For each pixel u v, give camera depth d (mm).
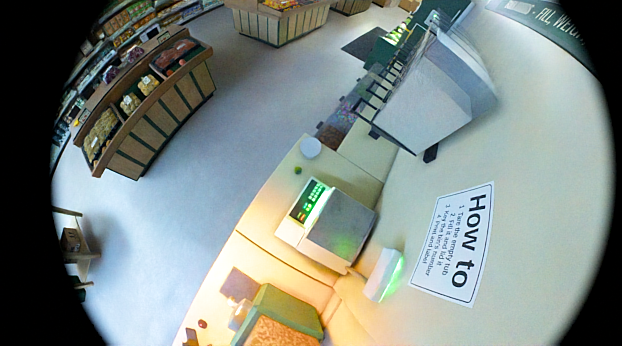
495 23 462
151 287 946
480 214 293
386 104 619
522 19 242
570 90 105
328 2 2211
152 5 1150
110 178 1064
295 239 732
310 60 2500
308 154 955
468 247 277
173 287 1062
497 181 285
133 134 927
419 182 649
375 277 453
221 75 1989
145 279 946
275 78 2194
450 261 301
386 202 844
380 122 696
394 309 347
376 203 964
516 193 220
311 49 2619
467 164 420
